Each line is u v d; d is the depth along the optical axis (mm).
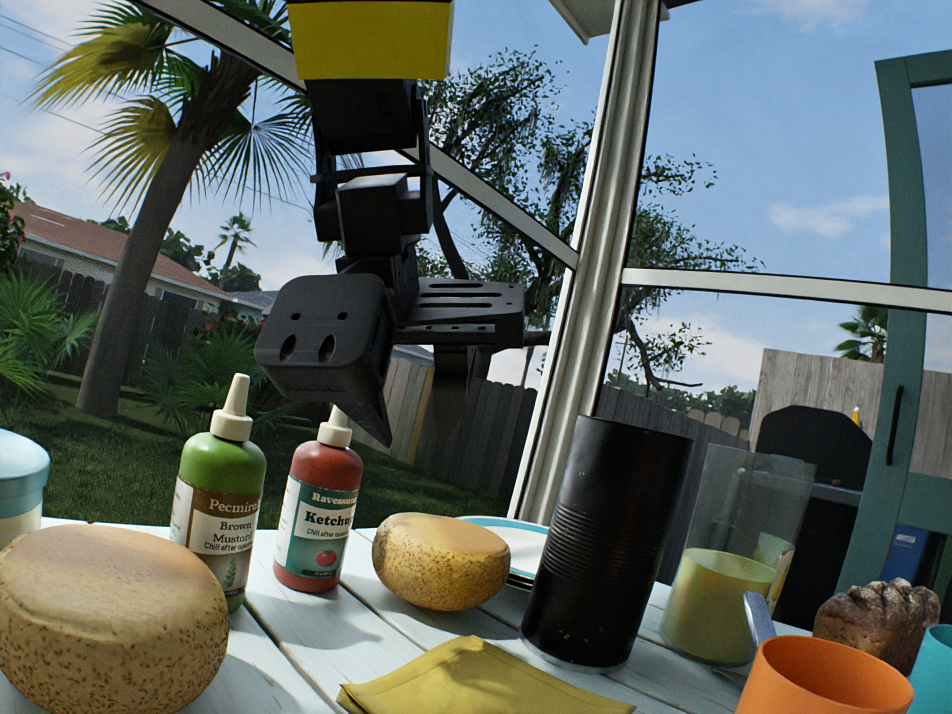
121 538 204
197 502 265
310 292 185
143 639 141
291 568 348
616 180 1009
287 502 361
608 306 997
